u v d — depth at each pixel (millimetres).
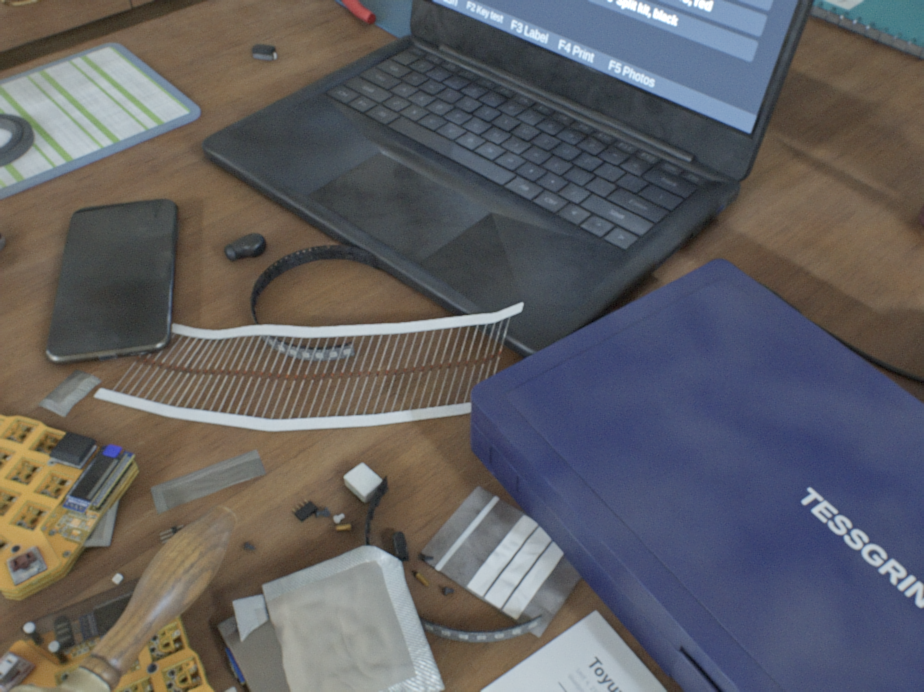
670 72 614
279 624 393
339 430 480
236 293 555
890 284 557
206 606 410
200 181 635
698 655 354
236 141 646
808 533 385
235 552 429
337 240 583
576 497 399
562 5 650
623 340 465
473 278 544
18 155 648
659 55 615
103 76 730
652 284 558
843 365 454
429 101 683
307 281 562
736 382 445
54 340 515
